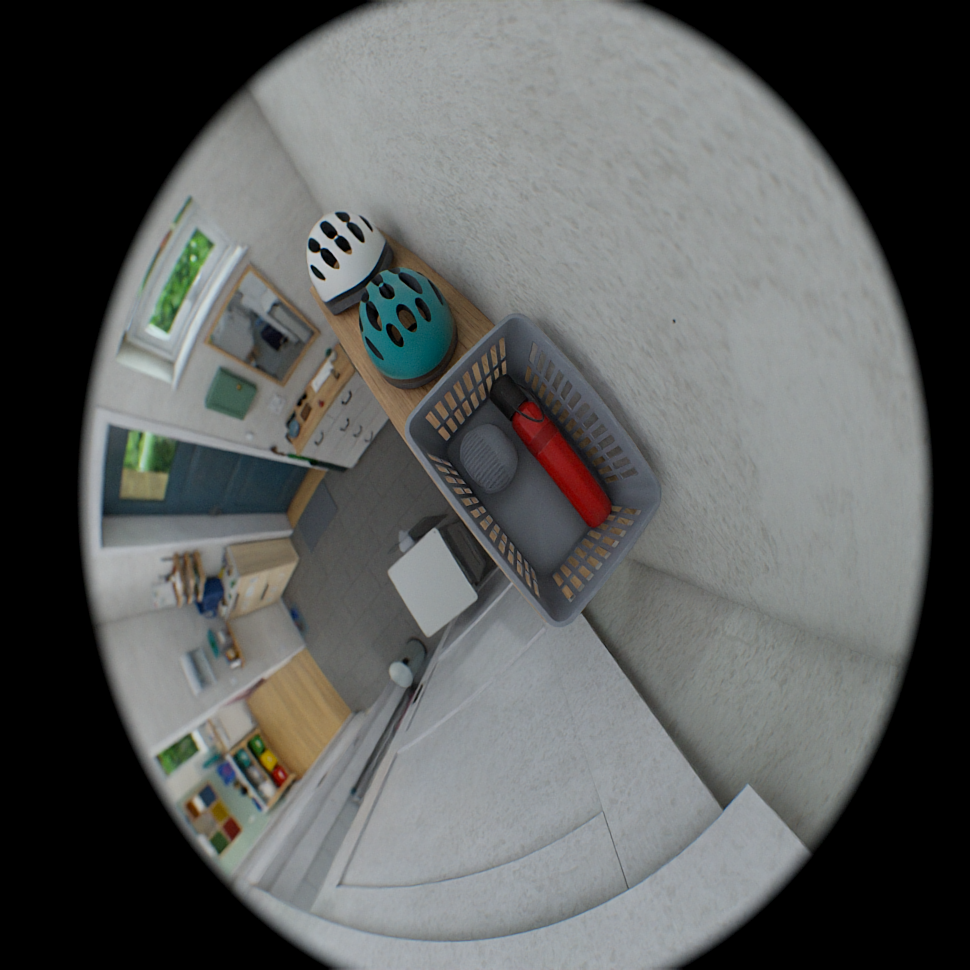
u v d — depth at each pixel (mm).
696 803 80
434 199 197
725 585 230
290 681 2008
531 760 270
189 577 746
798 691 79
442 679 884
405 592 1219
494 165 117
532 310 253
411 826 251
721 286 75
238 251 385
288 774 1798
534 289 220
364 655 2046
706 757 124
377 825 281
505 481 299
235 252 386
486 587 1712
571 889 77
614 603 497
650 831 88
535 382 352
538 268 191
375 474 2122
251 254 444
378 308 241
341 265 260
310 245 247
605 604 525
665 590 379
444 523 2106
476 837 187
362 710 2011
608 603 518
